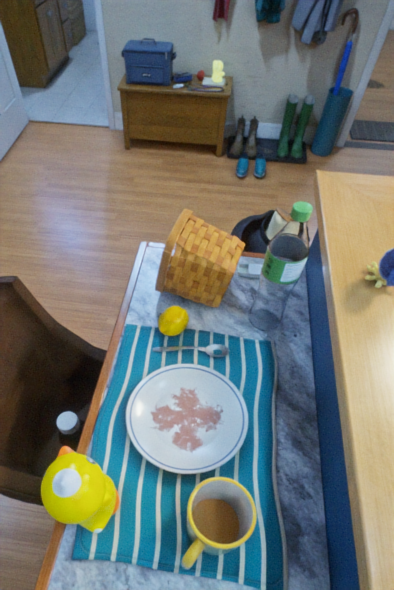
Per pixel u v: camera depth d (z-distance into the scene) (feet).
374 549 1.089
